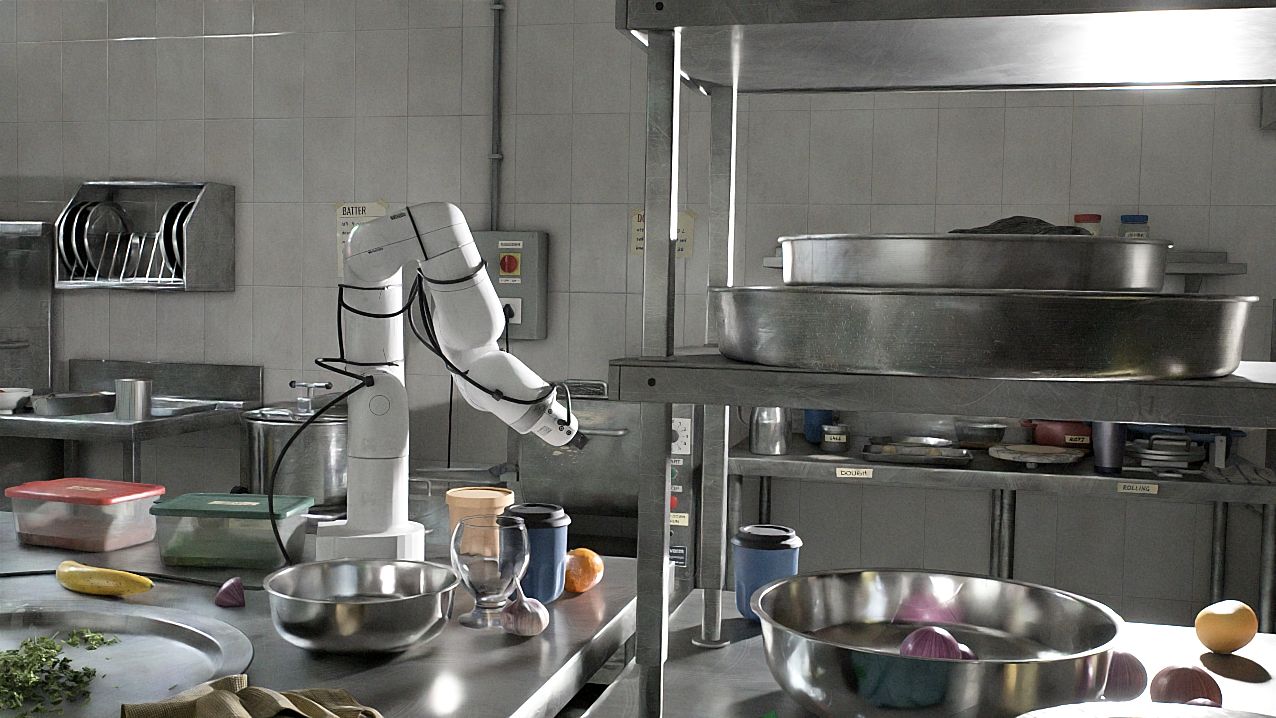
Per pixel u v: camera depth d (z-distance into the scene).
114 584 1.588
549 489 3.683
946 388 1.134
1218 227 3.698
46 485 1.946
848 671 1.192
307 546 1.932
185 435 4.582
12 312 4.411
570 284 4.194
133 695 1.214
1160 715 0.869
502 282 4.127
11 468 4.414
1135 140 3.742
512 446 3.790
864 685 1.184
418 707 1.202
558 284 4.205
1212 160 3.693
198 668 1.304
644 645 1.243
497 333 1.650
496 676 1.303
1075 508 3.836
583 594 1.662
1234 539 3.730
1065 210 3.800
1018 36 1.204
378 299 1.726
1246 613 1.565
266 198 4.454
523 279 4.110
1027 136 3.816
